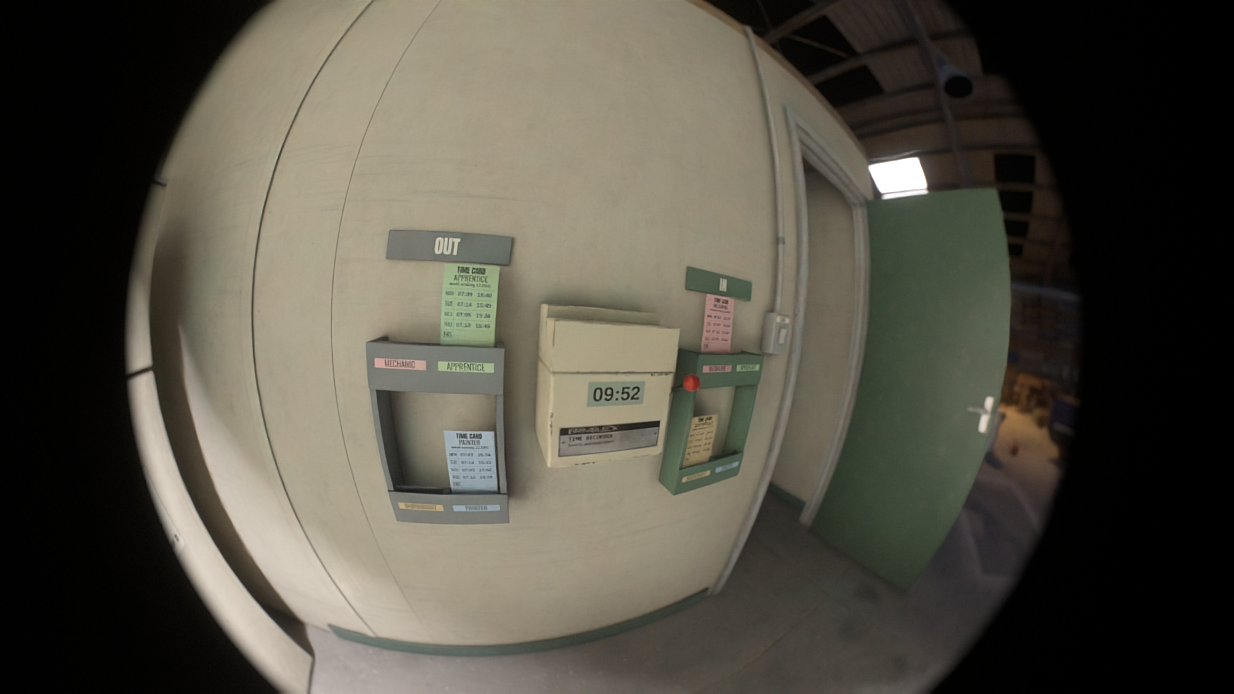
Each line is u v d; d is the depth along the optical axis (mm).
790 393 775
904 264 836
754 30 1888
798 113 715
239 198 178
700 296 602
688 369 562
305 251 294
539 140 430
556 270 479
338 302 338
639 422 429
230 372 219
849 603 583
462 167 389
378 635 362
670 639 665
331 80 218
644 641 663
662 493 644
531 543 528
